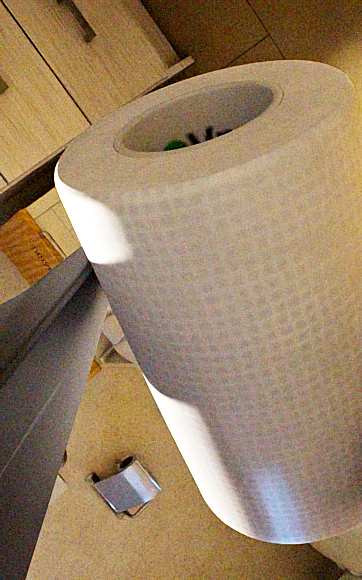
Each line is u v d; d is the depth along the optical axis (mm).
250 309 76
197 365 83
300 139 68
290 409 86
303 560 1928
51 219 1278
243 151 69
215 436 93
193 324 78
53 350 85
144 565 1659
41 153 1166
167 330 81
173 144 96
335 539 1472
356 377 88
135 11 1360
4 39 1145
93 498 1605
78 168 82
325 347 82
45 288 87
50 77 1185
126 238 73
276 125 72
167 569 1692
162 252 72
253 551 1837
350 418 91
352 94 75
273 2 1122
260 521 106
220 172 67
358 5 1004
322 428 90
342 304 80
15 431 77
